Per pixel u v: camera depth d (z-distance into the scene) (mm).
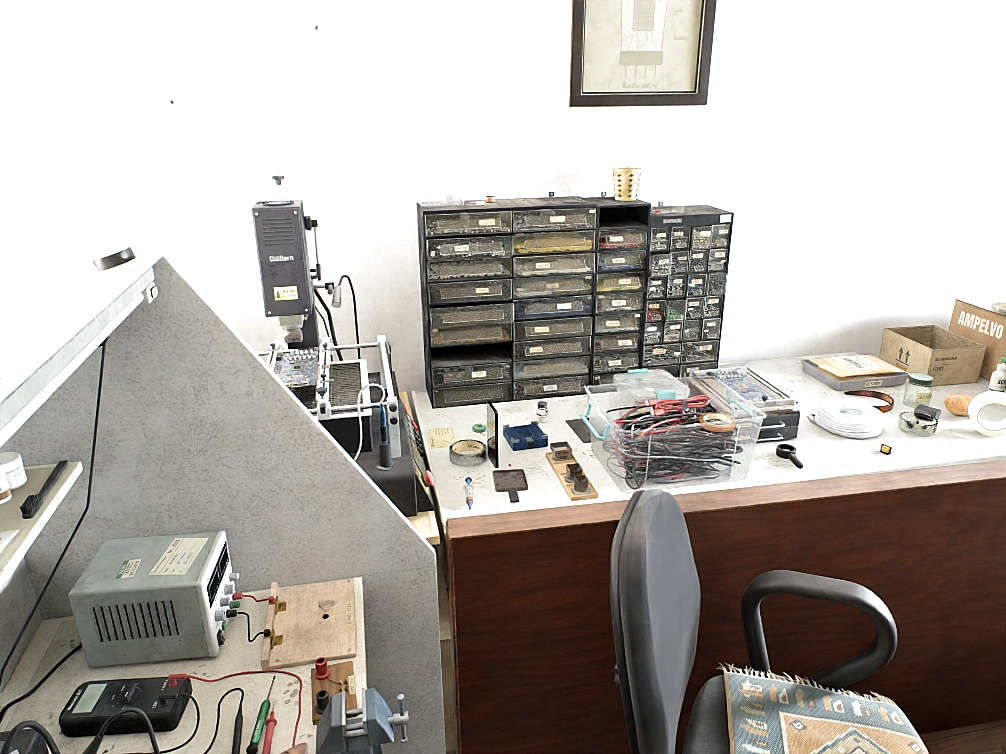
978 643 1871
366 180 2093
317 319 2207
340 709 1029
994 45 2354
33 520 1014
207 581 1188
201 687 1167
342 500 1363
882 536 1678
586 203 2083
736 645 1719
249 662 1217
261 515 1339
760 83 2236
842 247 2502
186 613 1183
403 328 2274
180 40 1873
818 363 2404
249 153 2003
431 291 2131
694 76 2172
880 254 2544
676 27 2108
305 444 1307
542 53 2071
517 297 2140
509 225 2077
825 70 2265
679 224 2150
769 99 2260
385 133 2059
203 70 1908
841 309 2591
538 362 2251
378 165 2085
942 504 1676
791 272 2495
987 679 1929
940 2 2265
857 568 1700
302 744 991
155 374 1207
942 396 2248
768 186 2363
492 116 2104
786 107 2281
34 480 1121
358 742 1038
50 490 1092
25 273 1991
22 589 1257
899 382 2324
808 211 2426
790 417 1944
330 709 1035
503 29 2027
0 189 1907
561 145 2175
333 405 1676
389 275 2205
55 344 711
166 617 1180
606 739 1754
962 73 2366
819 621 1740
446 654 1805
